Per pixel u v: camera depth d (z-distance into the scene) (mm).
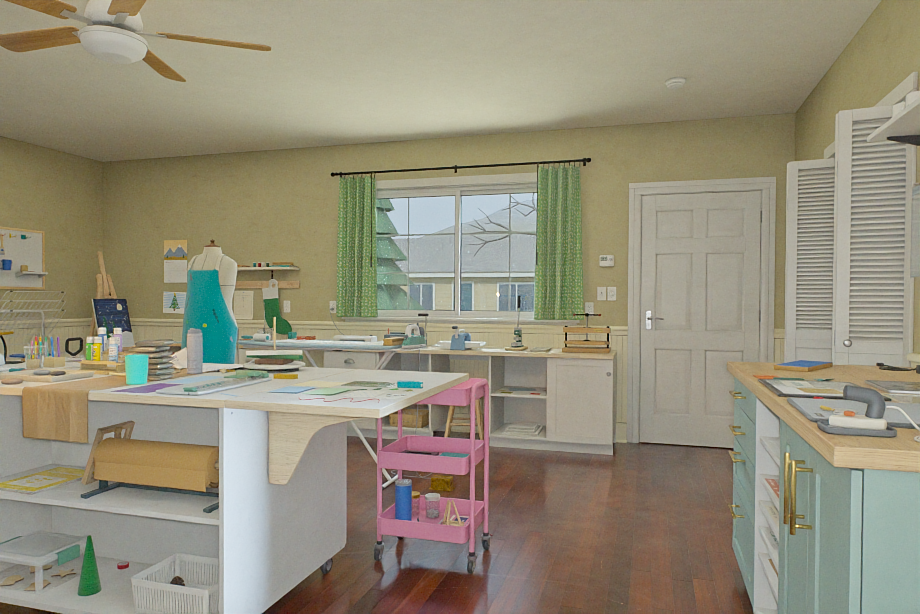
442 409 5473
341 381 2343
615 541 3086
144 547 2506
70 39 2896
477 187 5632
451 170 5655
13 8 3186
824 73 4032
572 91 4405
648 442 5214
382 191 5891
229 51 3725
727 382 5040
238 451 2026
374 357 5297
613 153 5256
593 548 2998
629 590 2566
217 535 2408
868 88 3224
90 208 6613
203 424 2419
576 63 3885
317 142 5874
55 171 6221
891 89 2912
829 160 3762
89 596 2225
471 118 5072
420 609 2398
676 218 5130
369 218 5789
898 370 2422
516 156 5487
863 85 3301
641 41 3550
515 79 4171
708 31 3414
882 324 2765
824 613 1349
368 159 5881
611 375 4752
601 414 4785
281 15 3249
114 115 5041
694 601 2474
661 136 5147
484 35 3481
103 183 6753
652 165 5170
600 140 5284
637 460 4657
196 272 4278
